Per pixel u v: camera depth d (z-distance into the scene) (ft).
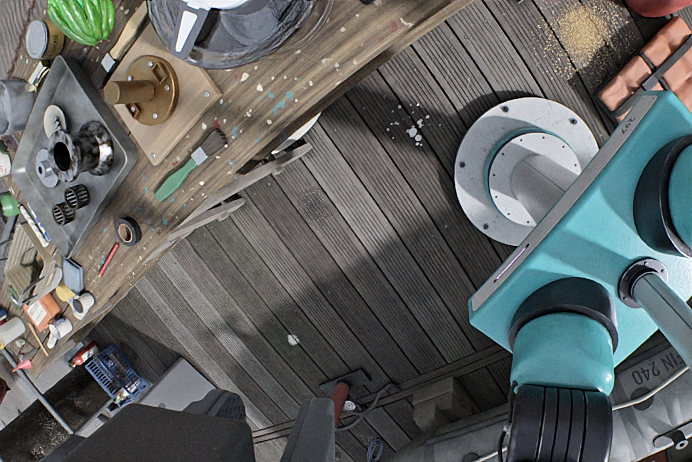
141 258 2.438
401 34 1.568
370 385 5.798
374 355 5.535
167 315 6.384
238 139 1.913
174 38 1.231
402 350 5.416
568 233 1.596
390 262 4.875
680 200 1.177
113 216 2.361
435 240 4.607
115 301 5.999
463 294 4.795
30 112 2.163
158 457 0.176
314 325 5.615
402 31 1.527
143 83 1.713
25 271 4.097
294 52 1.667
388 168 4.404
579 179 1.653
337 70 1.658
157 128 1.939
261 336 5.949
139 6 1.727
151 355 7.030
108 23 1.749
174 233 3.079
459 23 3.565
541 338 1.533
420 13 1.468
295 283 5.366
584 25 3.209
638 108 1.415
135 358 7.263
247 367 6.347
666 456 3.886
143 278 6.186
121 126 2.050
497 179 3.695
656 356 2.857
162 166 2.097
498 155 3.599
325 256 5.073
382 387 5.756
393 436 6.174
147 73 1.765
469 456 3.528
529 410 1.287
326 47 1.625
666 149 1.279
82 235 2.352
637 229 1.487
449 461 3.650
